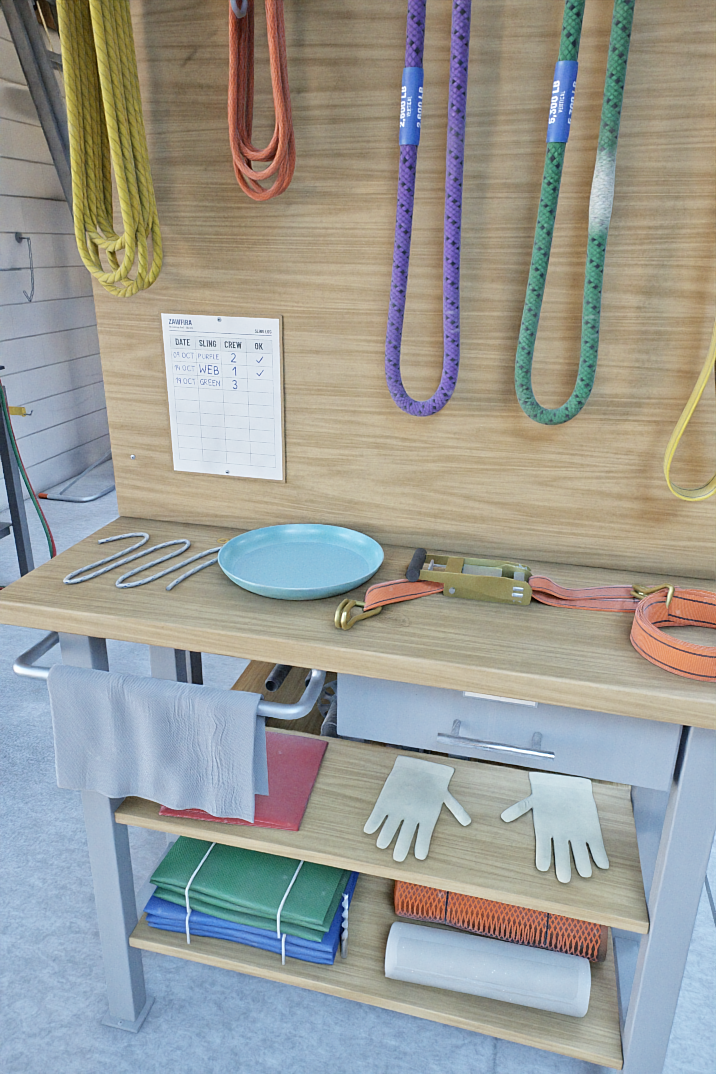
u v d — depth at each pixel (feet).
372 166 3.325
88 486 13.602
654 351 3.316
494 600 3.357
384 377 3.645
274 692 6.266
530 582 3.375
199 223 3.597
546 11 2.982
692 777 2.969
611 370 3.386
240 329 3.725
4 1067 4.190
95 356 14.390
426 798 3.953
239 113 3.172
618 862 3.602
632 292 3.254
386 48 3.155
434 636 3.057
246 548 3.792
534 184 3.198
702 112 2.976
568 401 3.314
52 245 12.878
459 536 3.845
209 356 3.815
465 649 2.965
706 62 2.920
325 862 3.624
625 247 3.200
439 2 3.056
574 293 3.310
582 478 3.589
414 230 3.376
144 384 3.968
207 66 3.346
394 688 3.160
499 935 4.078
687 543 3.580
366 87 3.223
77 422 14.041
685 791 2.998
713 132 2.990
